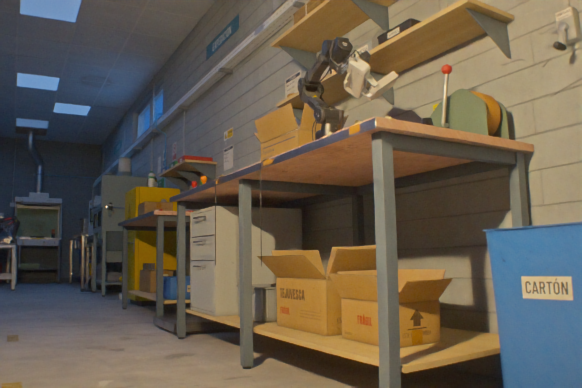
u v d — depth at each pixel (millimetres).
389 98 2410
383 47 2099
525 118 1776
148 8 4868
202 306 2808
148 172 6746
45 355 2371
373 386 1801
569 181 1610
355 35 2738
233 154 4165
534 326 1281
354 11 2541
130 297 5150
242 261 2196
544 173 1697
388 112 2466
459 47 2072
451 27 1901
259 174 2138
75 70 6431
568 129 1621
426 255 2189
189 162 4371
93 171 10597
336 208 2820
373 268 2033
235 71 4236
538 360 1265
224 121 4385
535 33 1744
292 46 2975
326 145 1586
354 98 2723
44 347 2590
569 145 1616
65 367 2118
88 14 4930
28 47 5635
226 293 2674
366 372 2031
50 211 9946
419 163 1935
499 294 1385
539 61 1728
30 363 2170
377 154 1423
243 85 4061
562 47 1541
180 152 5486
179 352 2532
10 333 3034
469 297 1963
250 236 2223
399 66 2315
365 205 2592
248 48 3843
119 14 4968
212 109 4668
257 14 3900
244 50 3880
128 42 5650
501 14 1782
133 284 5044
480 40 1972
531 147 1724
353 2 2388
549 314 1243
